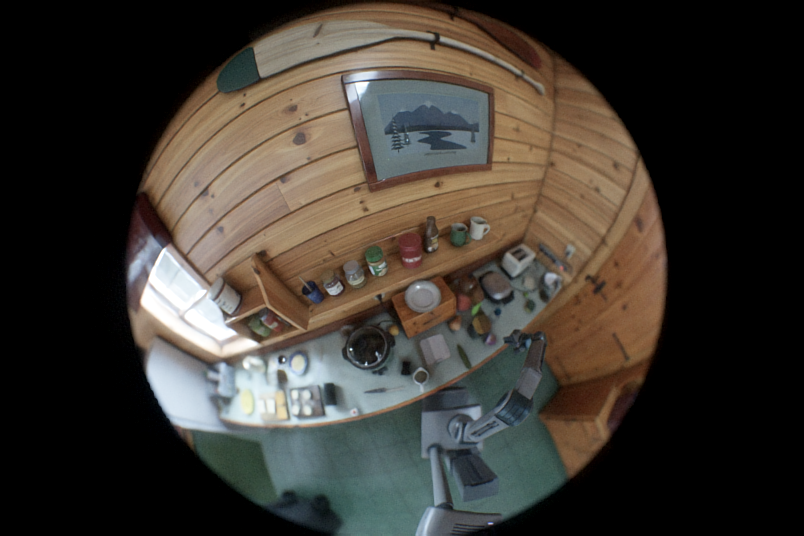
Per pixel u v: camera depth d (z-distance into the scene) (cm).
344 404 67.5
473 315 91.8
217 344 71.4
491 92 27.8
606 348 39.2
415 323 84.1
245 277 47.4
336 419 61.0
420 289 91.9
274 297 49.3
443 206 65.9
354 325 102.9
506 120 39.5
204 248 31.1
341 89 22.6
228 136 16.3
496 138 46.5
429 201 61.6
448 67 21.3
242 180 27.8
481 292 103.1
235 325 46.0
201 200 21.8
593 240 50.8
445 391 111.9
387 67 20.2
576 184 49.3
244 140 20.4
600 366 41.0
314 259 59.9
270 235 44.6
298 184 38.4
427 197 60.5
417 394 68.3
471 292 88.9
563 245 79.1
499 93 28.9
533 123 40.4
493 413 29.8
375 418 118.1
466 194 65.1
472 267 111.8
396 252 75.2
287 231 47.0
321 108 25.0
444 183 57.5
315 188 41.8
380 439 100.9
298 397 67.8
